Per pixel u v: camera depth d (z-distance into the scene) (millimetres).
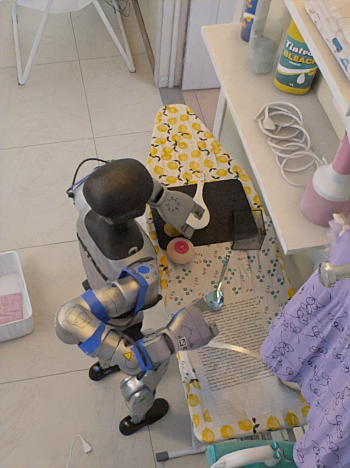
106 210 1157
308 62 1242
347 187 1049
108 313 1197
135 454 2125
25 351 2339
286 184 1177
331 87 833
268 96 1319
